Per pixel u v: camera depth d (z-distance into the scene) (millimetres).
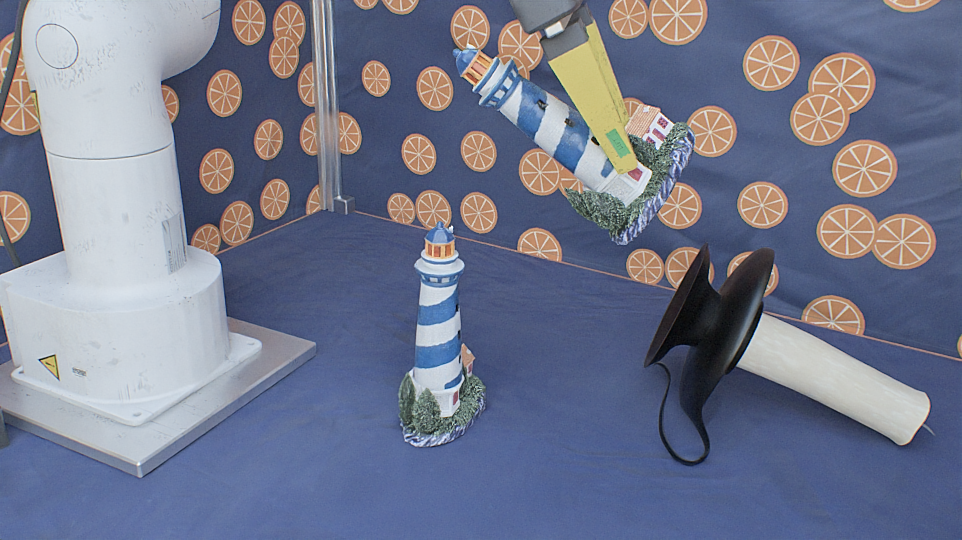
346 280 820
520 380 660
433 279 544
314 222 962
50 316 567
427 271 542
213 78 814
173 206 581
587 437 592
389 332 725
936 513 531
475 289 811
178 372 592
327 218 975
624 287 826
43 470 541
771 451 585
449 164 910
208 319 603
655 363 592
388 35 892
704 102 749
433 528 502
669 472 559
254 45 851
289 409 612
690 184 781
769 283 776
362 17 901
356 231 941
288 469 549
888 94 674
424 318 558
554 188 855
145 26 531
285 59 894
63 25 498
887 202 702
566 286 824
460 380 584
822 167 718
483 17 829
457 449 574
